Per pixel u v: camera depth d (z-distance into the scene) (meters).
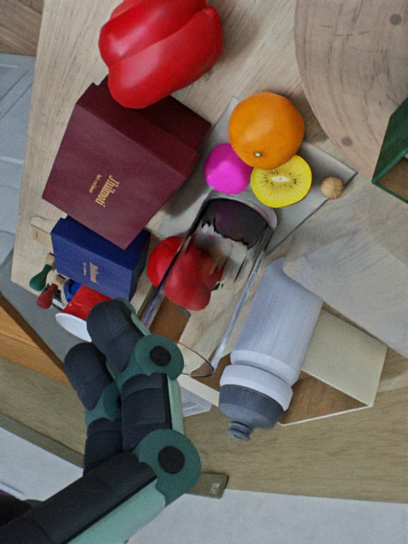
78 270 0.674
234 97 0.411
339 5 0.286
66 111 0.509
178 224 0.602
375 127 0.348
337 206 0.471
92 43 0.420
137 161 0.418
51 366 1.447
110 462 0.095
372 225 0.473
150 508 0.091
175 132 0.425
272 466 0.957
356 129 0.356
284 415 0.817
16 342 1.372
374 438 0.731
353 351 0.625
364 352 0.630
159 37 0.314
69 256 0.647
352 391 0.603
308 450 0.875
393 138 0.303
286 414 0.819
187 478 0.097
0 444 2.063
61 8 0.400
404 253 0.487
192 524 1.133
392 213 0.450
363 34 0.295
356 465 0.733
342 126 0.359
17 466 2.058
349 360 0.618
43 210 0.710
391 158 0.288
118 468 0.092
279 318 0.513
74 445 2.175
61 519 0.081
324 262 0.552
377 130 0.349
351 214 0.472
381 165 0.299
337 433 0.824
